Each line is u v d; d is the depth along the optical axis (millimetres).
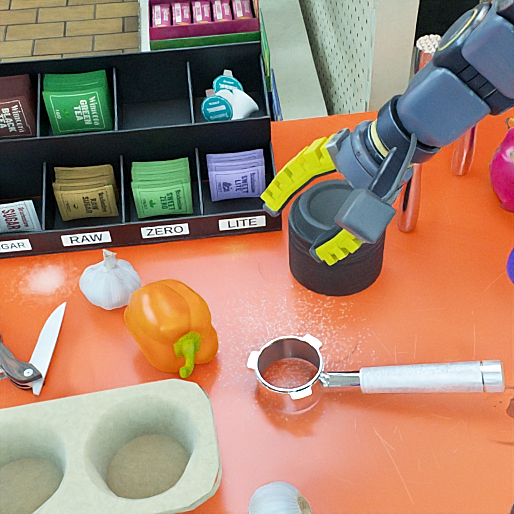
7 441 682
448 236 861
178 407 676
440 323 782
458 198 901
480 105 470
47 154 887
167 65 927
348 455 689
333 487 670
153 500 617
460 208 890
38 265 859
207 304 811
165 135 884
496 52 438
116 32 2816
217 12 1597
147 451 697
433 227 872
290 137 991
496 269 826
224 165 887
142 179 877
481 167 935
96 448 667
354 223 446
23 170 900
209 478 627
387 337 772
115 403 678
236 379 747
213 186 894
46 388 750
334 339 773
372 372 709
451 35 461
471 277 820
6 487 681
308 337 736
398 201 903
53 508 618
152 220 850
